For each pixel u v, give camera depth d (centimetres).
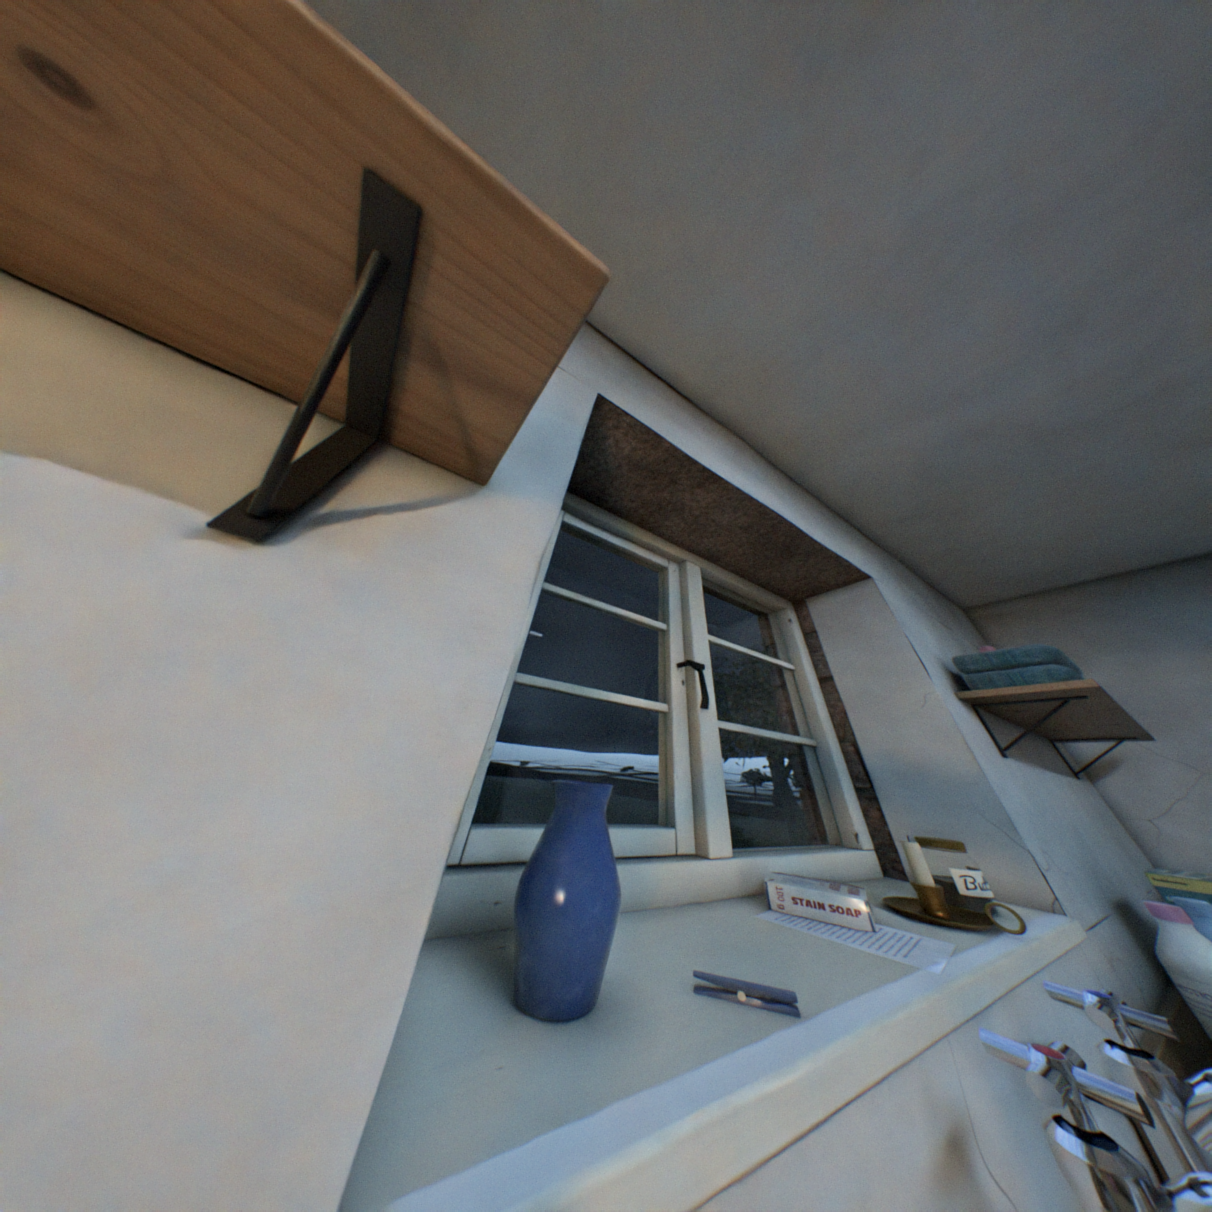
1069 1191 28.0
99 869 12.3
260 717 16.6
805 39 47.6
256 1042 12.1
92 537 16.6
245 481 21.6
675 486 78.2
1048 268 66.0
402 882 16.3
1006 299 70.4
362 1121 12.5
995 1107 28.5
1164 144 53.0
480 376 23.3
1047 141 53.5
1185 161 54.2
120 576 16.5
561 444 44.8
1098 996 30.8
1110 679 136.2
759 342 80.2
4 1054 9.9
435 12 47.7
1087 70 48.2
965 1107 26.9
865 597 103.7
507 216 16.4
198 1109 11.0
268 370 23.9
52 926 11.3
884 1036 24.7
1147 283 66.9
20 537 15.4
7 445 16.6
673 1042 21.6
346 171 15.5
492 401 24.8
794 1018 24.8
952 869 55.5
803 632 114.5
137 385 21.1
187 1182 10.4
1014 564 146.3
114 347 21.4
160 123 14.7
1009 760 83.3
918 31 46.6
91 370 20.2
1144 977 60.1
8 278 20.2
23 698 13.2
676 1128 16.3
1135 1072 27.7
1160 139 52.6
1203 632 125.5
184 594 17.4
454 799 19.1
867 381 86.1
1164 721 123.2
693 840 55.3
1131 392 84.2
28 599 14.6
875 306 72.9
